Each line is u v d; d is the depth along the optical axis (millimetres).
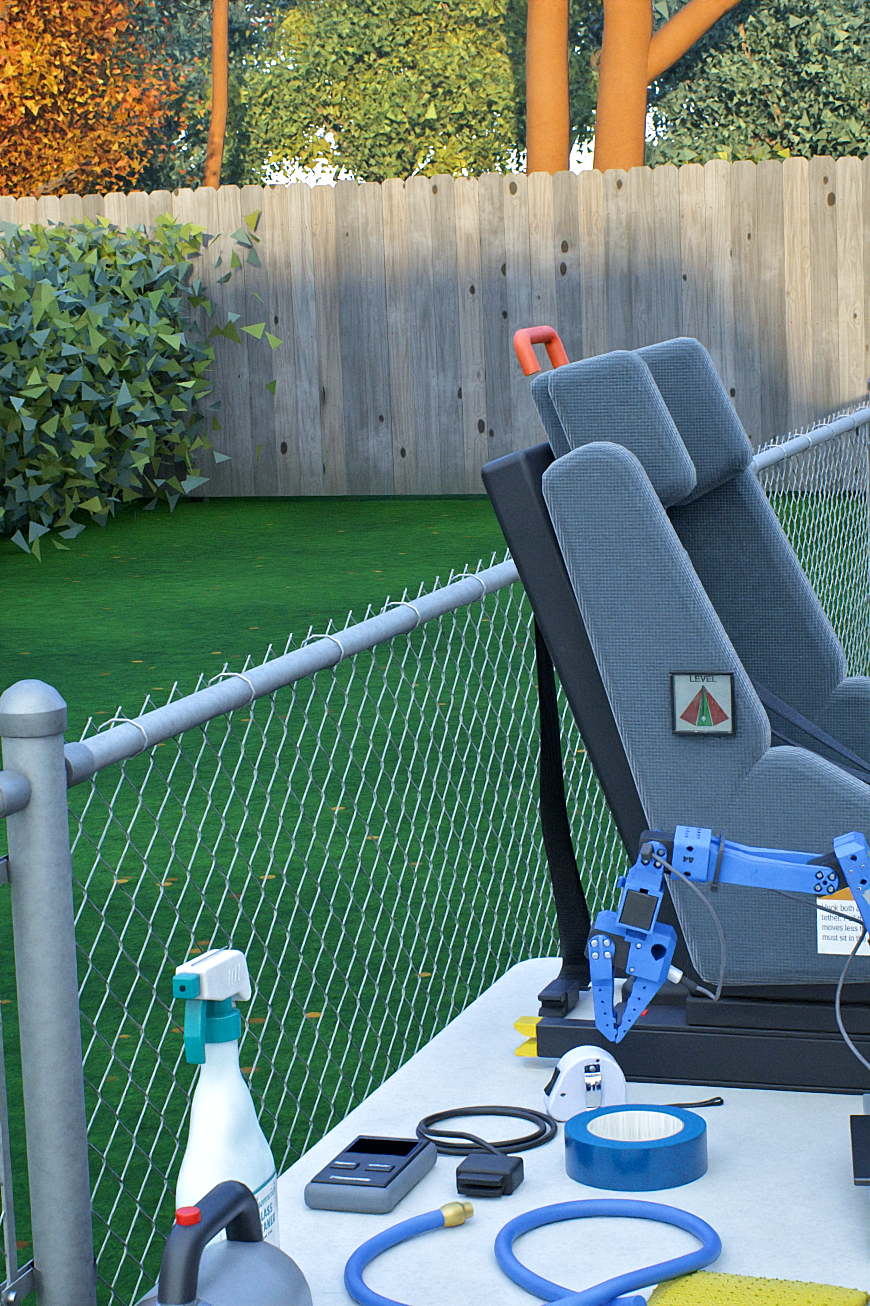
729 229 15349
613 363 2488
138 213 16427
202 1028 1966
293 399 16300
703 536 2801
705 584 2808
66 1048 2739
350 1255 2148
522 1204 2245
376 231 15987
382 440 16168
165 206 16367
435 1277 2095
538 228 15686
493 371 15896
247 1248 1877
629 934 2223
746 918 2451
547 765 2735
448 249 15869
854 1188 2250
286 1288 1859
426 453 16093
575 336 15714
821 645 2783
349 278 16080
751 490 2784
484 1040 2704
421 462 16111
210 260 16330
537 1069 2604
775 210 15256
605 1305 1987
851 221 15136
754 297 15363
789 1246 2129
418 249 15922
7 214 16693
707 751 2439
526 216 15696
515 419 15897
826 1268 2081
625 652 2449
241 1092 2008
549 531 2508
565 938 2827
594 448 2438
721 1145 2368
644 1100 2498
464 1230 2191
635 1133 2356
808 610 2783
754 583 2792
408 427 16106
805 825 2422
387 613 3708
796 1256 2108
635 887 2200
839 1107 2456
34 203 16626
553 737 2735
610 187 15522
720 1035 2518
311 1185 2248
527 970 2953
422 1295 2061
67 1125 2749
